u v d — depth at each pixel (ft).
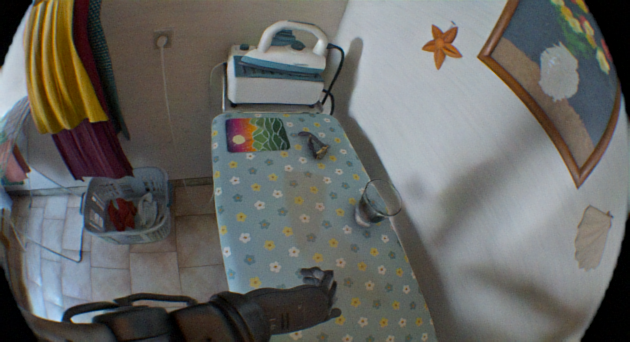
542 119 0.714
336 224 1.572
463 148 1.367
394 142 2.055
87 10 0.832
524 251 0.858
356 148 2.645
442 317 1.432
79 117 1.460
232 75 1.920
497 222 1.099
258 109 2.201
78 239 2.633
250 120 1.987
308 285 0.649
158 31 1.843
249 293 0.564
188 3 1.815
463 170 1.379
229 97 2.041
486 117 1.154
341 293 1.253
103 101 1.729
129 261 3.000
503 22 0.780
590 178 0.394
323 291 0.652
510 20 0.736
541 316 0.533
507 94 0.965
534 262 0.760
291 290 0.615
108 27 1.475
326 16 2.533
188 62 2.453
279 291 0.592
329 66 3.042
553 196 0.691
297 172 1.773
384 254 1.511
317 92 2.262
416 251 1.824
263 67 1.981
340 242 1.488
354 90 2.567
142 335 0.239
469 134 1.306
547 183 0.741
